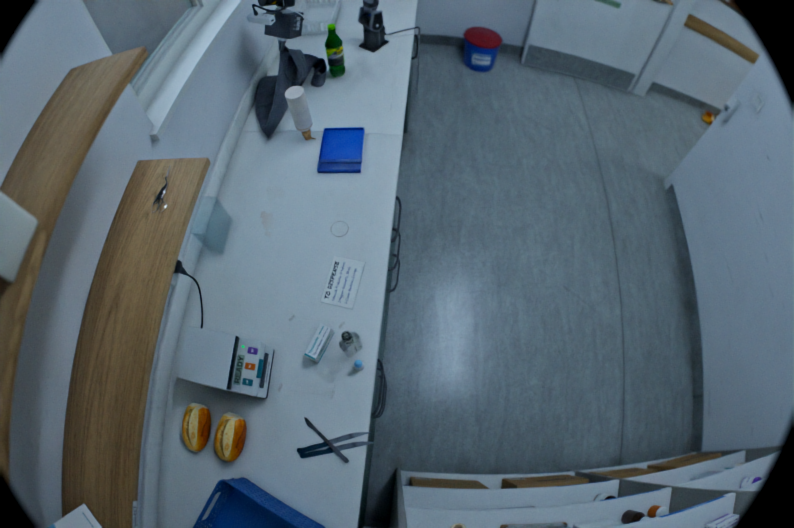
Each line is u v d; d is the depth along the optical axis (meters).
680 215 2.001
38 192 0.336
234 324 0.969
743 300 1.347
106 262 0.628
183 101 0.861
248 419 0.874
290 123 1.227
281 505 0.765
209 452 0.837
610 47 2.210
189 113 0.904
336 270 1.018
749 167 1.290
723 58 1.955
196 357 0.801
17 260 0.290
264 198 1.113
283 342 0.949
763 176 1.182
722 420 1.335
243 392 0.792
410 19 1.464
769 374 1.056
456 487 1.301
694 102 2.530
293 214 1.089
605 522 0.750
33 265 0.304
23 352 0.419
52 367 0.492
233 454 0.801
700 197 1.777
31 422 0.414
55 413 0.483
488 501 1.116
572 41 2.280
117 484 0.467
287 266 1.028
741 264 1.385
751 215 1.302
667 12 1.720
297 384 0.909
